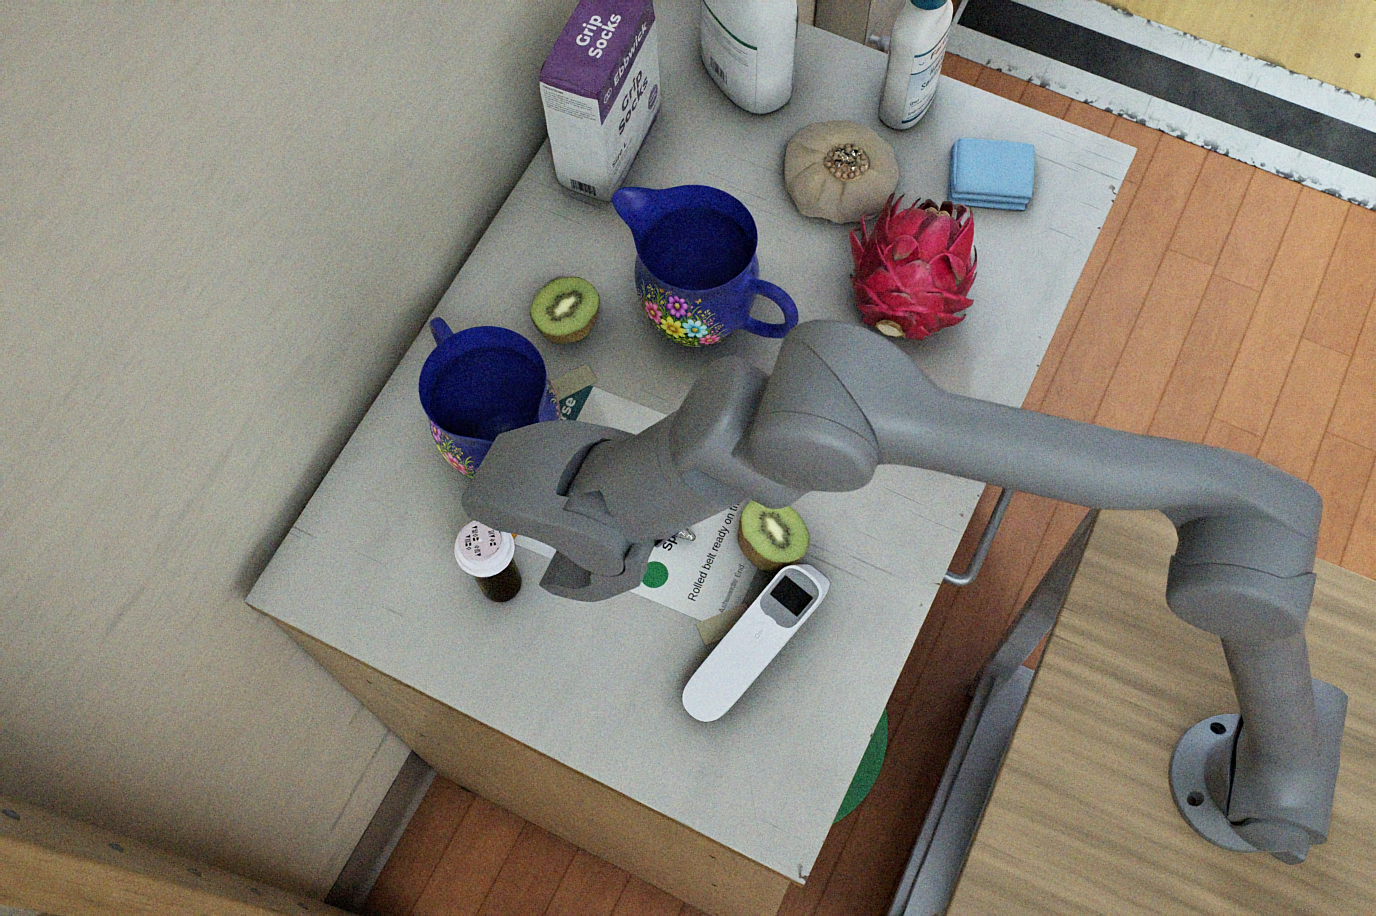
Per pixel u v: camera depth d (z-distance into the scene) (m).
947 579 1.133
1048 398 1.975
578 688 1.024
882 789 1.760
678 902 1.709
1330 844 1.043
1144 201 2.103
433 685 1.027
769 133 1.219
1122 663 1.100
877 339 0.673
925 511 1.075
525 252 1.174
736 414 0.713
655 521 0.802
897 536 1.068
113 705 0.982
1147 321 2.021
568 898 1.713
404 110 1.008
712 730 1.010
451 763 1.519
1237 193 2.106
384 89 0.969
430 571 1.062
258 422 1.003
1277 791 0.924
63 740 0.940
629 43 1.081
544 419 1.010
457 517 1.079
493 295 1.158
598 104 1.065
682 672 1.028
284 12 0.825
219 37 0.779
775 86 1.190
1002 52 2.208
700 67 1.249
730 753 1.003
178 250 0.827
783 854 0.975
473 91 1.097
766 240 1.175
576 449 0.866
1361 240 2.070
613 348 1.136
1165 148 2.141
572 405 1.116
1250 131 2.135
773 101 1.208
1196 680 1.094
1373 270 2.050
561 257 1.172
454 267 1.205
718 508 0.776
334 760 1.450
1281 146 2.125
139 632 0.973
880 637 1.036
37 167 0.691
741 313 1.074
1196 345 2.005
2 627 0.823
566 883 1.720
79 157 0.715
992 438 0.653
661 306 1.056
